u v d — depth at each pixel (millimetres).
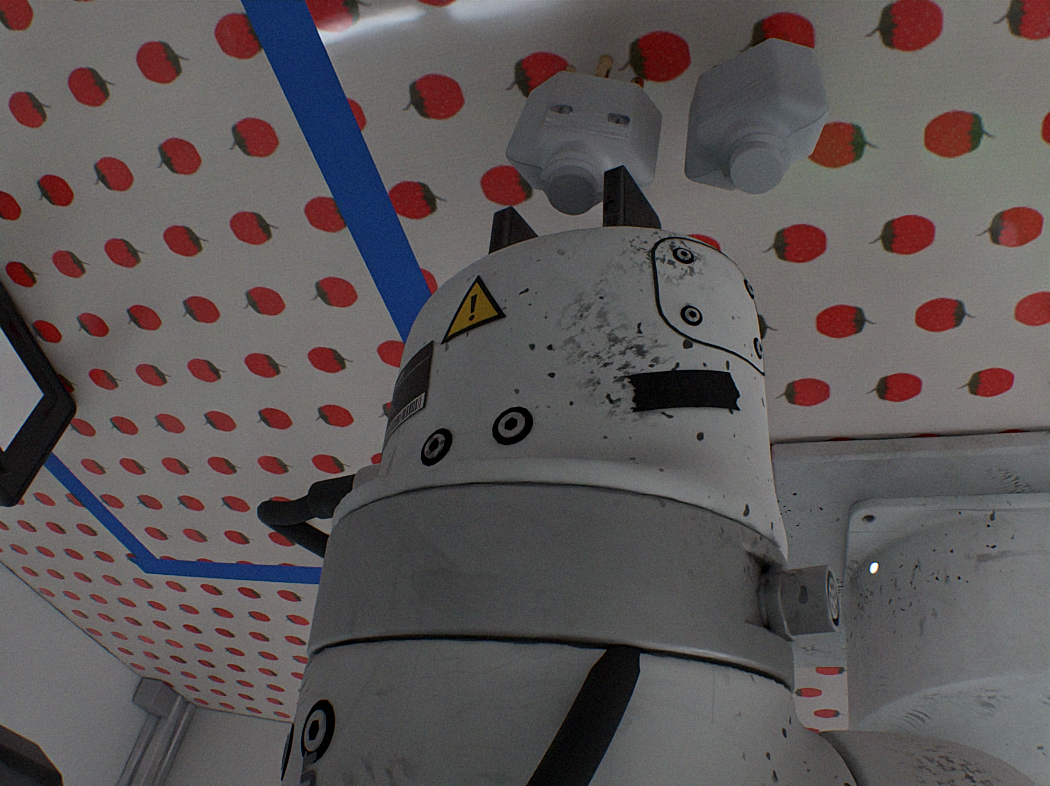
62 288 326
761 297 258
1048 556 266
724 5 192
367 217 267
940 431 284
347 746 92
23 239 308
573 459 102
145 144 261
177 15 223
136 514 468
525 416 119
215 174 265
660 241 133
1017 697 251
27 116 260
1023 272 228
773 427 301
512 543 97
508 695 88
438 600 96
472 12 208
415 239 270
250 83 236
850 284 246
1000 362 255
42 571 584
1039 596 257
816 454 296
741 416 120
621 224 151
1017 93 189
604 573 95
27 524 523
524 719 86
